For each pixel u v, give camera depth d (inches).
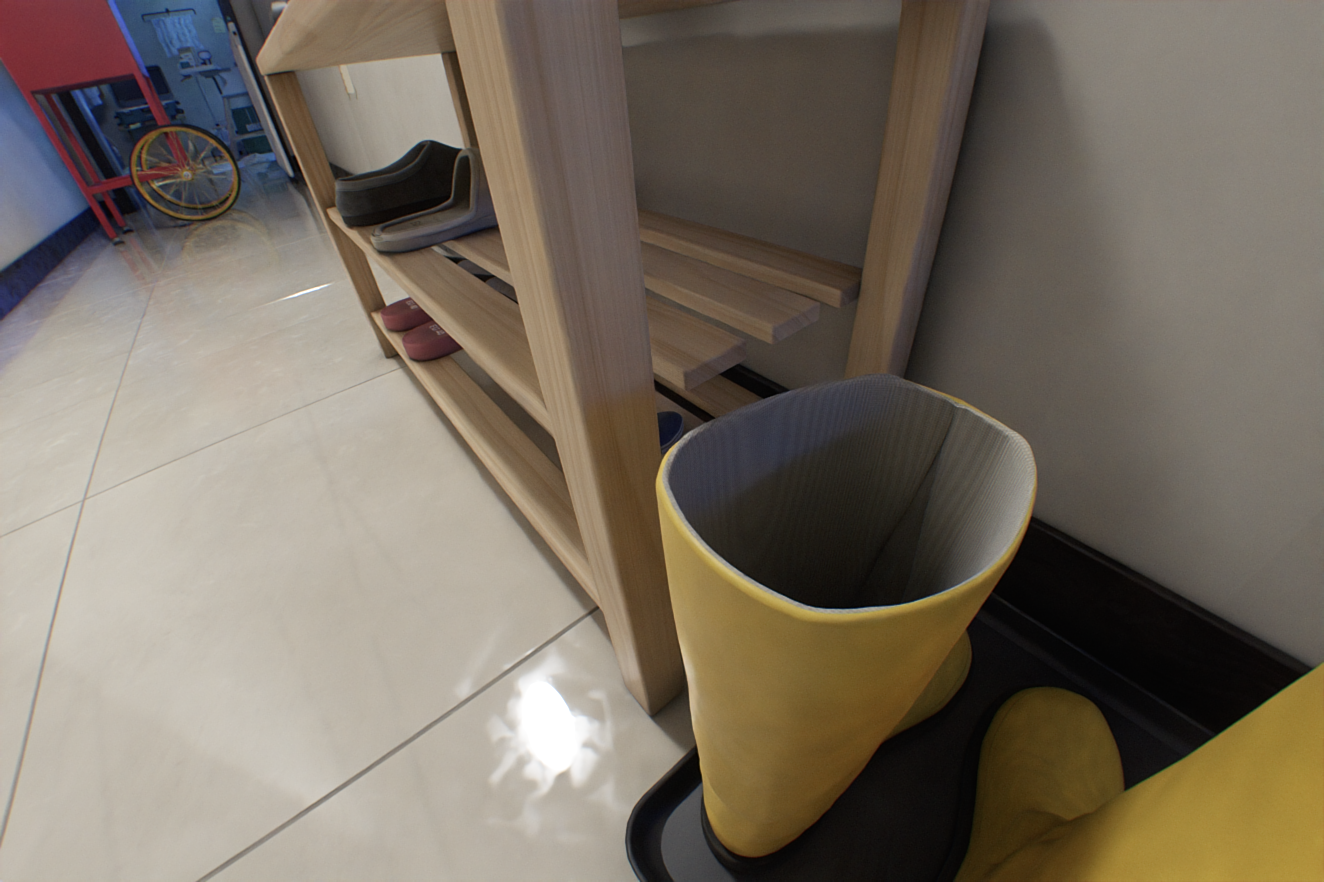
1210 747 4.02
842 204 14.92
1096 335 11.12
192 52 134.72
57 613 17.23
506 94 4.71
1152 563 12.09
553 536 15.42
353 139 67.03
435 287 15.19
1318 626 9.47
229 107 153.42
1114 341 10.87
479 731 13.94
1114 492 12.22
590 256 5.99
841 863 10.87
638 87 19.38
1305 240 7.60
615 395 7.32
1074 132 9.76
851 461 7.07
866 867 10.75
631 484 8.51
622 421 7.66
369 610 17.36
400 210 22.80
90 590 18.17
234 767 13.02
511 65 4.48
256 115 181.57
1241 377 9.18
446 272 16.24
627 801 12.38
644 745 13.49
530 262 6.05
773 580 8.18
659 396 21.26
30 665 15.38
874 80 12.50
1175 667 12.20
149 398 30.78
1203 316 9.32
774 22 13.83
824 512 7.67
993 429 5.45
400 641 16.35
